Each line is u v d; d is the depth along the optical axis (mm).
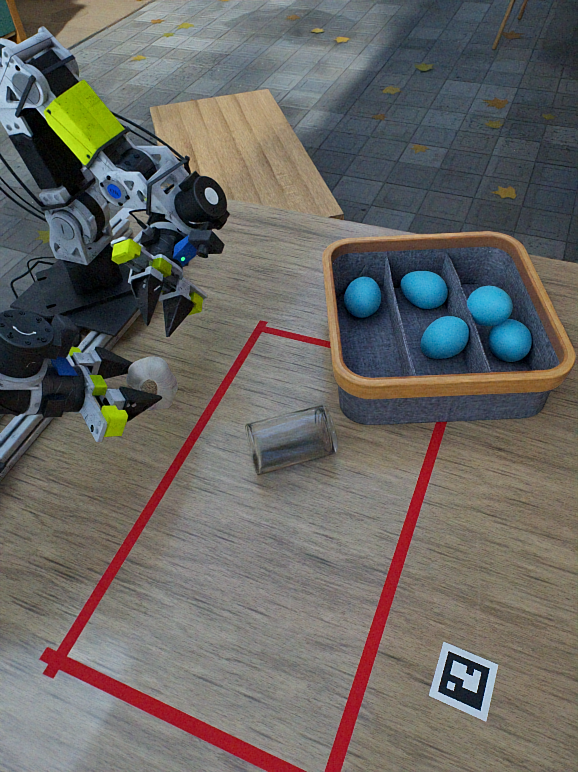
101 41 4014
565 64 3433
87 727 580
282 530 713
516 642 616
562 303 962
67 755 565
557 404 824
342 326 940
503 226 2384
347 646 620
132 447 805
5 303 2190
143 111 3247
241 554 694
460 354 888
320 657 614
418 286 921
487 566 672
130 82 3523
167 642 631
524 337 830
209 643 628
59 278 988
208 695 595
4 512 745
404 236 937
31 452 806
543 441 783
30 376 606
